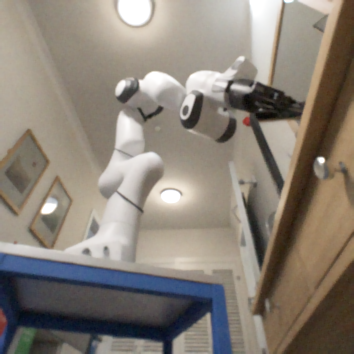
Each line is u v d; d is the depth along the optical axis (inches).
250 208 94.99
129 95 35.15
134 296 19.83
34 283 18.67
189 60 83.21
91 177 114.13
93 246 21.90
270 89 17.51
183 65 84.39
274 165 19.58
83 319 24.29
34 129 76.03
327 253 13.77
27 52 75.44
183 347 106.69
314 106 12.19
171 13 74.11
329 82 11.33
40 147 77.01
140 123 36.42
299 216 17.30
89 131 104.10
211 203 133.71
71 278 15.59
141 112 37.10
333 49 10.38
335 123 12.05
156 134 104.10
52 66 85.46
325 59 10.78
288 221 18.60
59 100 91.47
